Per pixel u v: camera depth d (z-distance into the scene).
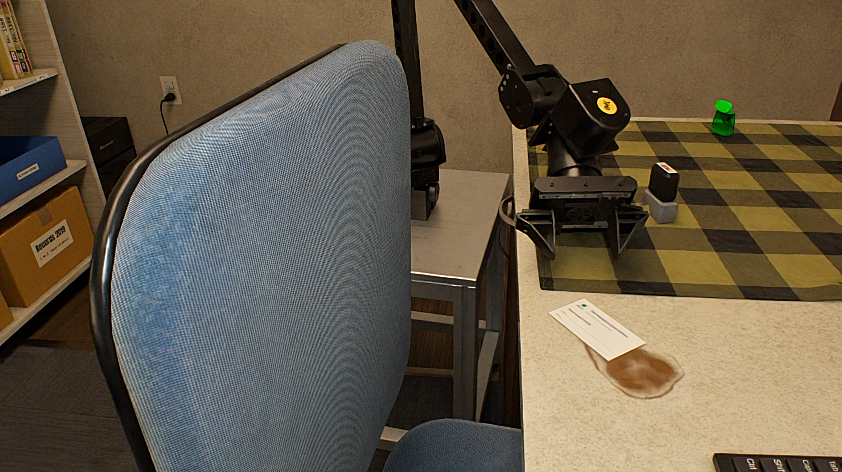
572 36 1.975
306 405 0.432
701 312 0.606
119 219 0.271
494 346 1.481
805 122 1.131
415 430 0.845
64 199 1.906
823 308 0.603
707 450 0.450
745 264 0.683
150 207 0.263
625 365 0.539
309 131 0.392
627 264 0.691
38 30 1.773
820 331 0.571
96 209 2.084
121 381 0.280
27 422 1.474
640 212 0.642
